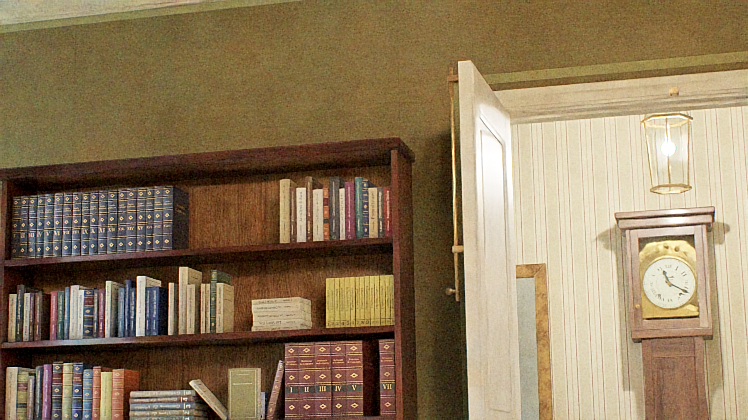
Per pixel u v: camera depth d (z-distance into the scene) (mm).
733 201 6729
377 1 4770
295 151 4453
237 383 4438
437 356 4480
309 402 4325
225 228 4728
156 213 4594
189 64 4916
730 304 6641
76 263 4652
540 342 6810
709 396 6587
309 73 4787
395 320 4280
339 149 4414
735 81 4382
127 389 4542
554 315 6854
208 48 4908
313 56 4795
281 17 4855
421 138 4635
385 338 4506
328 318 4391
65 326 4611
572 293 6851
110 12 5031
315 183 4514
